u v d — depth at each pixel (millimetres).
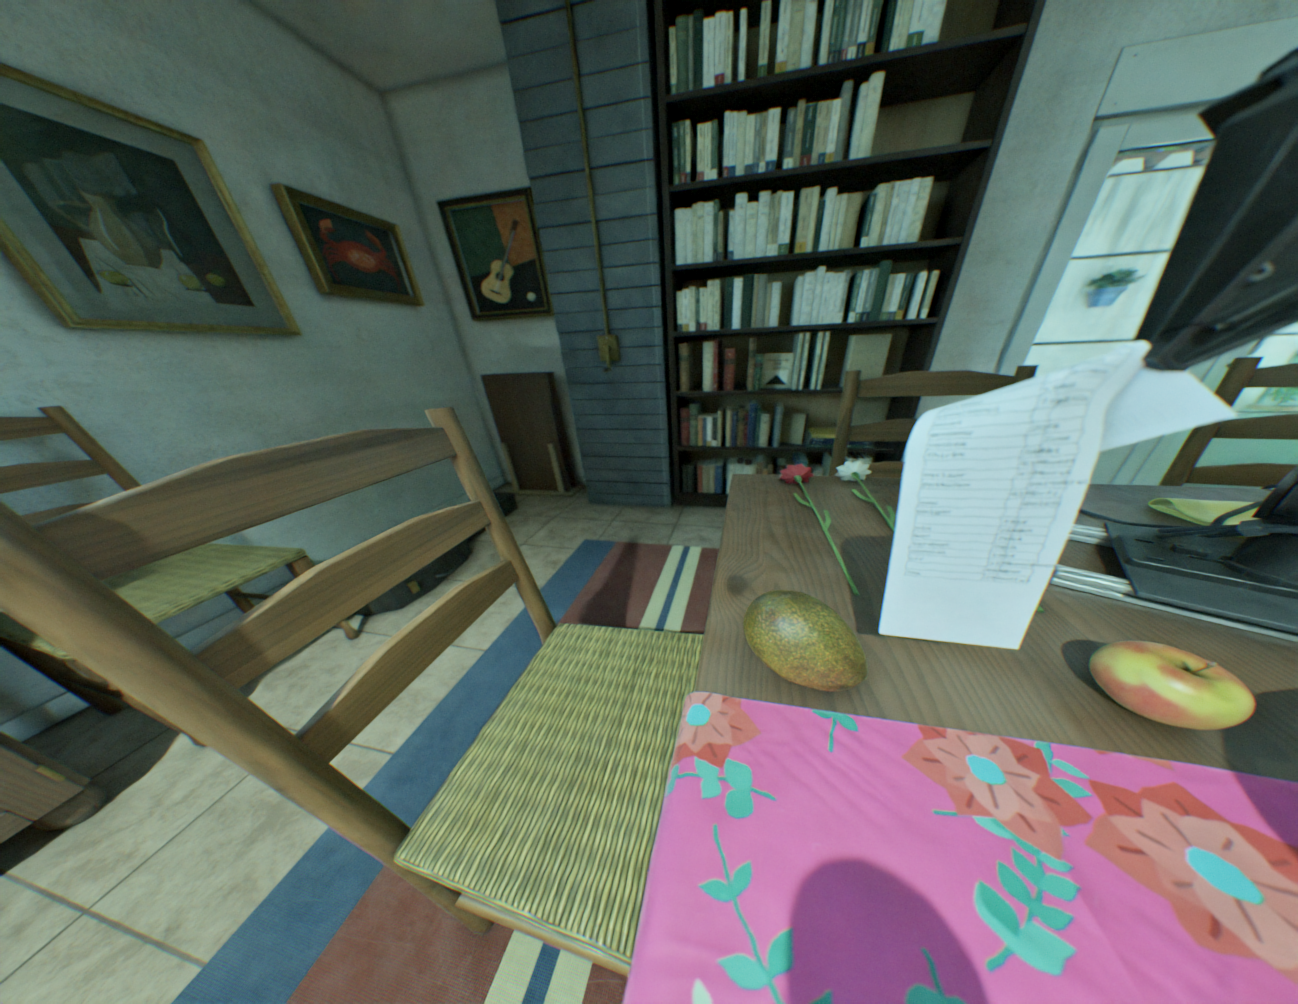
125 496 244
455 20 1345
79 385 983
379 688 392
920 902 167
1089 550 437
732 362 1738
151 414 1105
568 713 527
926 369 1563
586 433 2036
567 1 1198
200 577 927
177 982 553
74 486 986
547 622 685
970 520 182
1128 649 245
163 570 968
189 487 271
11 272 883
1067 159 1368
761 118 1293
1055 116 1322
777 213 1417
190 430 1184
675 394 1846
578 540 1838
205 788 810
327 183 1507
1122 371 141
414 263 1911
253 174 1287
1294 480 297
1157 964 148
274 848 703
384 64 1528
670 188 1432
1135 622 325
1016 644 211
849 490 650
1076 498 164
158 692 248
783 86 1253
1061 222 1464
